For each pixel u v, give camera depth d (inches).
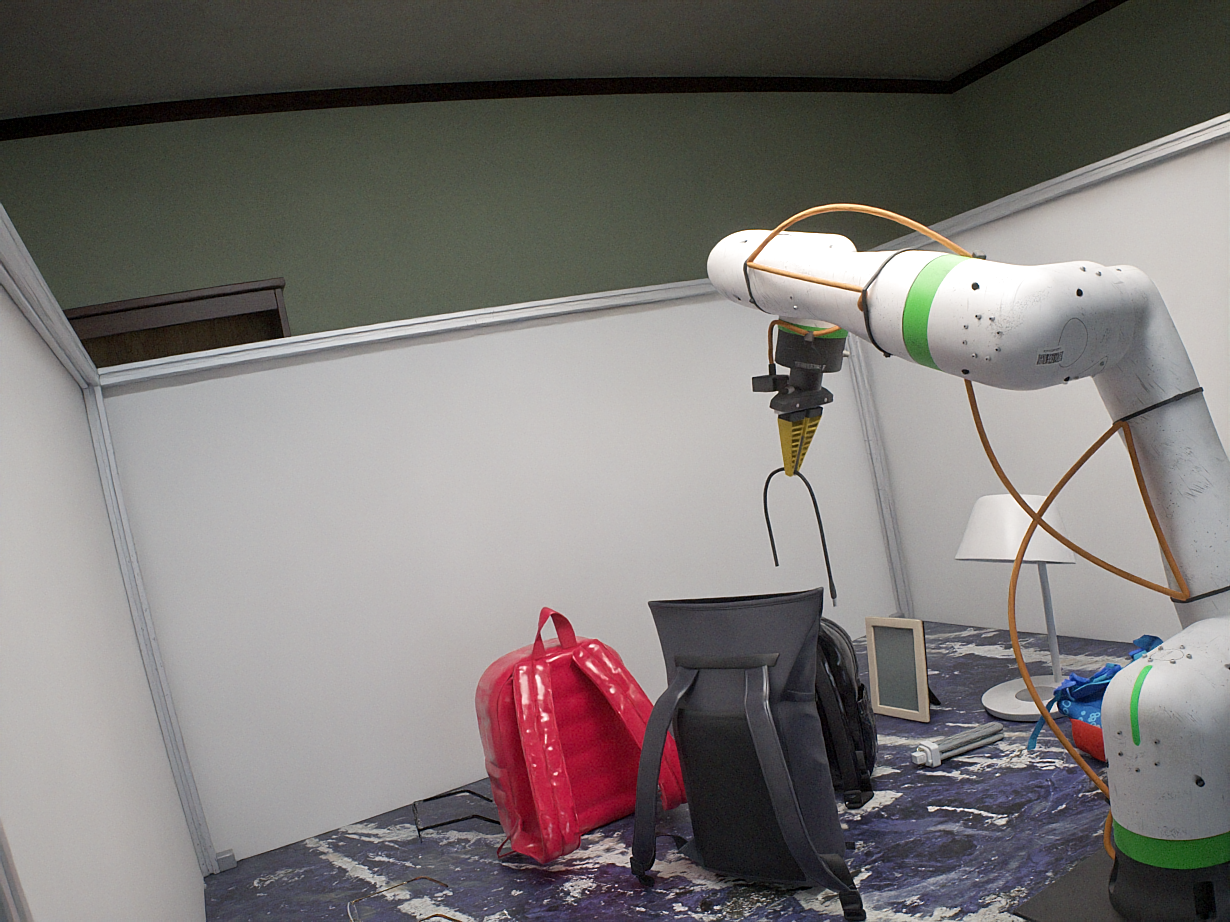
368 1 79.21
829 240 48.43
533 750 49.23
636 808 43.85
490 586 68.41
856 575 83.56
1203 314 54.03
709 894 43.45
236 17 76.09
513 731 51.74
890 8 103.79
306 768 61.80
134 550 56.88
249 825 59.86
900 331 36.45
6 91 76.80
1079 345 32.21
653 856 45.41
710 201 114.65
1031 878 37.67
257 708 60.67
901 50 118.87
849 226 124.03
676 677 44.49
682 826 52.00
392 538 65.45
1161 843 29.34
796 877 41.02
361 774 63.41
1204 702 28.49
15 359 31.55
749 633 42.80
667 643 46.22
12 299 33.29
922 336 35.46
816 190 121.98
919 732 57.74
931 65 127.04
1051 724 34.75
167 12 72.10
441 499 67.19
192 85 86.70
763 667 41.56
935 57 123.82
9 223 27.69
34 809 19.34
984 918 35.70
